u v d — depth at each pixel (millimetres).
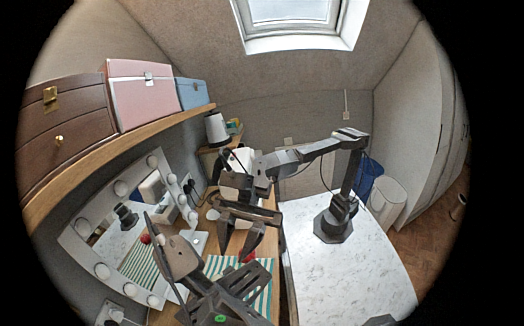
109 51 258
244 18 644
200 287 98
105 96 163
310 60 781
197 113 524
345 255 368
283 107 1254
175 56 668
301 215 643
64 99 72
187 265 106
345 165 1419
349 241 414
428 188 473
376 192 839
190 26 489
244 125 1378
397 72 533
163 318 208
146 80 283
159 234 124
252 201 263
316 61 783
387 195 906
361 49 559
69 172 84
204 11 417
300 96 1184
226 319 63
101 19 141
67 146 90
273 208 694
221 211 286
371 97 1024
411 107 506
